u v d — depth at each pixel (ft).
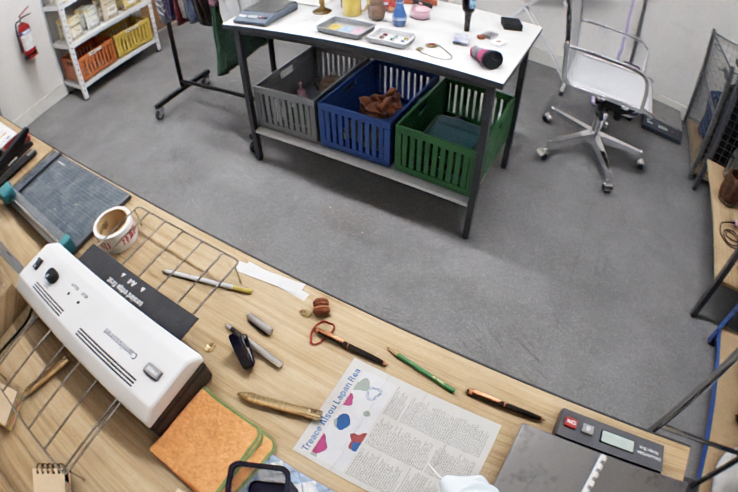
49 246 2.489
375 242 6.689
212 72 10.346
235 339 2.284
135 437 2.021
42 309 2.194
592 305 5.913
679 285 6.077
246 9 5.949
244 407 2.183
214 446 2.009
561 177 7.671
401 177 6.612
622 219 7.009
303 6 6.272
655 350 5.373
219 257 2.616
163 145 8.389
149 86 10.137
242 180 7.611
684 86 8.781
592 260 6.439
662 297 5.946
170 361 2.008
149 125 8.915
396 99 6.982
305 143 7.166
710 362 5.145
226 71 7.306
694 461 4.228
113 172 7.907
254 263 2.798
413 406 2.200
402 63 5.267
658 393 4.947
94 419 2.058
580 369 5.283
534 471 1.808
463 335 5.676
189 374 2.053
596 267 6.350
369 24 5.532
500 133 6.579
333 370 2.335
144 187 7.573
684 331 5.530
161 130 8.751
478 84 4.957
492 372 2.314
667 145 8.540
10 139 3.977
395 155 6.505
